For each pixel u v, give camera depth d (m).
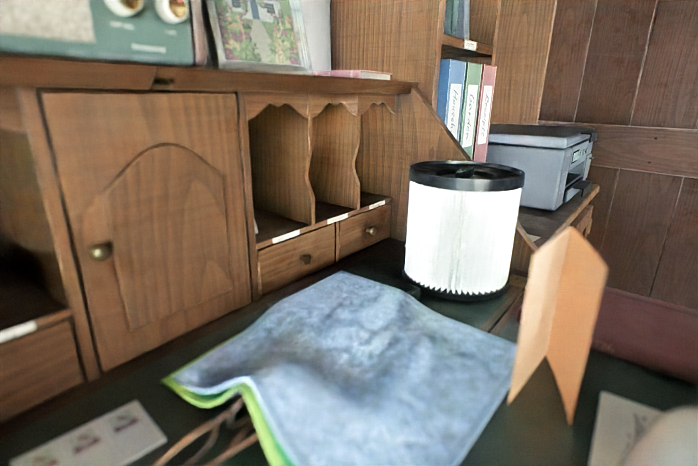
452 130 0.815
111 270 0.395
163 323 0.452
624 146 1.272
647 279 1.312
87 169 0.361
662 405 0.381
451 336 0.469
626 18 1.225
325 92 0.564
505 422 0.358
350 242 0.708
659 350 0.433
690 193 1.185
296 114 0.580
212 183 0.461
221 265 0.494
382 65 0.803
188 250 0.454
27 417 0.358
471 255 0.559
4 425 0.349
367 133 0.789
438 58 0.741
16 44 0.328
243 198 0.505
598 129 1.320
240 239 0.513
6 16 0.318
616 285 1.388
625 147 1.271
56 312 0.366
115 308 0.406
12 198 0.399
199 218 0.457
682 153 1.164
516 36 1.330
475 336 0.470
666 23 1.155
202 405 0.362
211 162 0.457
